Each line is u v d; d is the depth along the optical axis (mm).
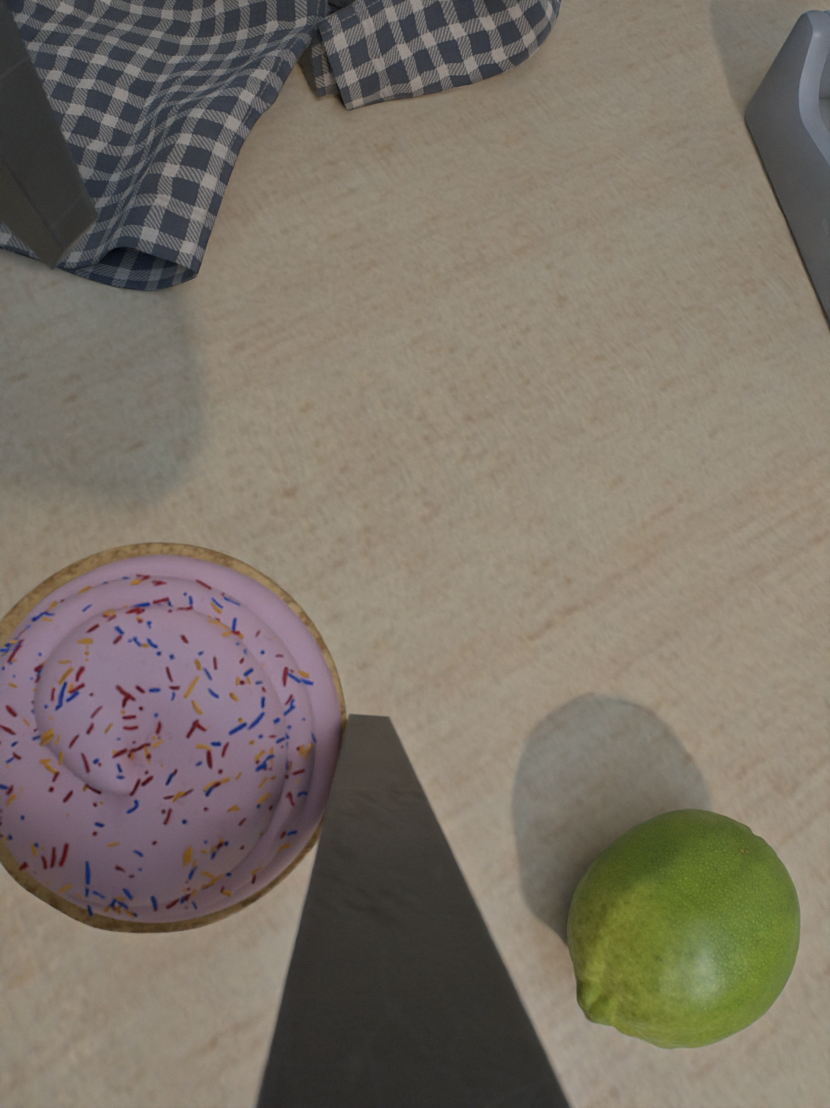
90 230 338
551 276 365
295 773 125
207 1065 243
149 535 299
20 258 335
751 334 367
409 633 298
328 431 324
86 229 107
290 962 63
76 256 333
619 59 422
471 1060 53
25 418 310
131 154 353
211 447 315
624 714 297
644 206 387
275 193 363
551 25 383
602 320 360
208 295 340
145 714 116
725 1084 258
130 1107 237
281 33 365
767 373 361
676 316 366
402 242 362
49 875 119
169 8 391
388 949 66
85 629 118
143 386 321
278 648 127
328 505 312
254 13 372
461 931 69
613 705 298
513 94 403
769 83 393
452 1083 51
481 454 328
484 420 334
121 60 370
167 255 311
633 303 365
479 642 300
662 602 315
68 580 140
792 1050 264
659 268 375
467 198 376
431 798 278
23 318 325
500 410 337
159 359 326
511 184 382
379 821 92
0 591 285
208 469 312
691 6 444
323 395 329
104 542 296
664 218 386
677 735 297
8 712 121
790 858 286
